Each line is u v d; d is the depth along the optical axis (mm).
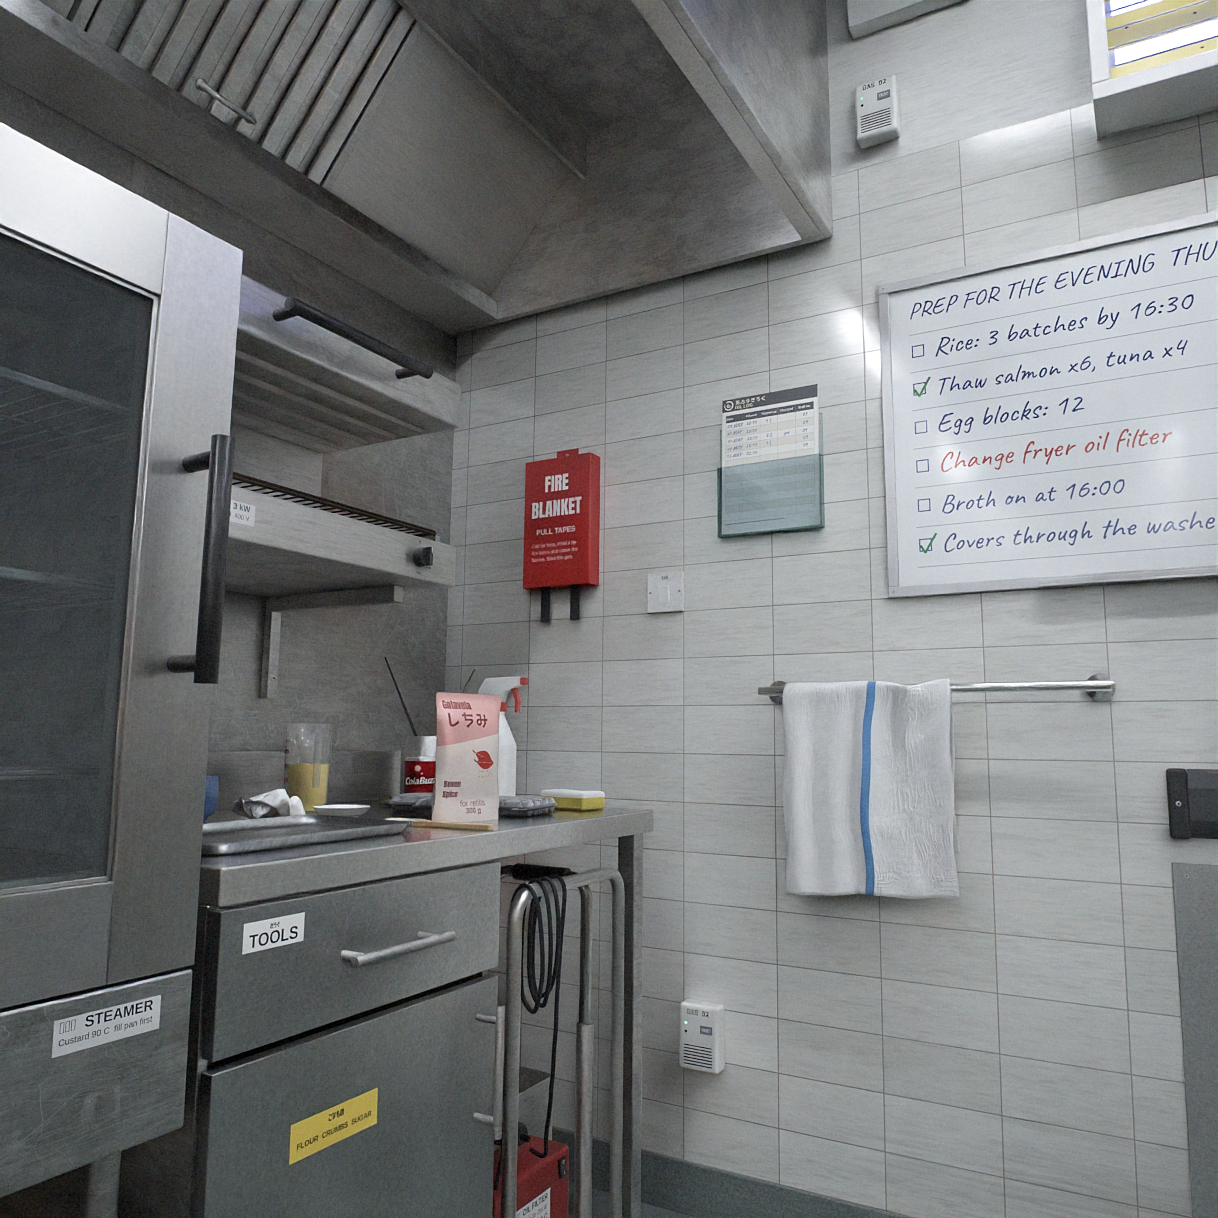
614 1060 1599
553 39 1937
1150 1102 1474
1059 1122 1533
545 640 2168
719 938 1867
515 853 1363
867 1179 1671
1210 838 1477
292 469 1847
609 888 2004
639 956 1706
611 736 2049
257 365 1416
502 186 2149
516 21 1888
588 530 2090
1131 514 1590
